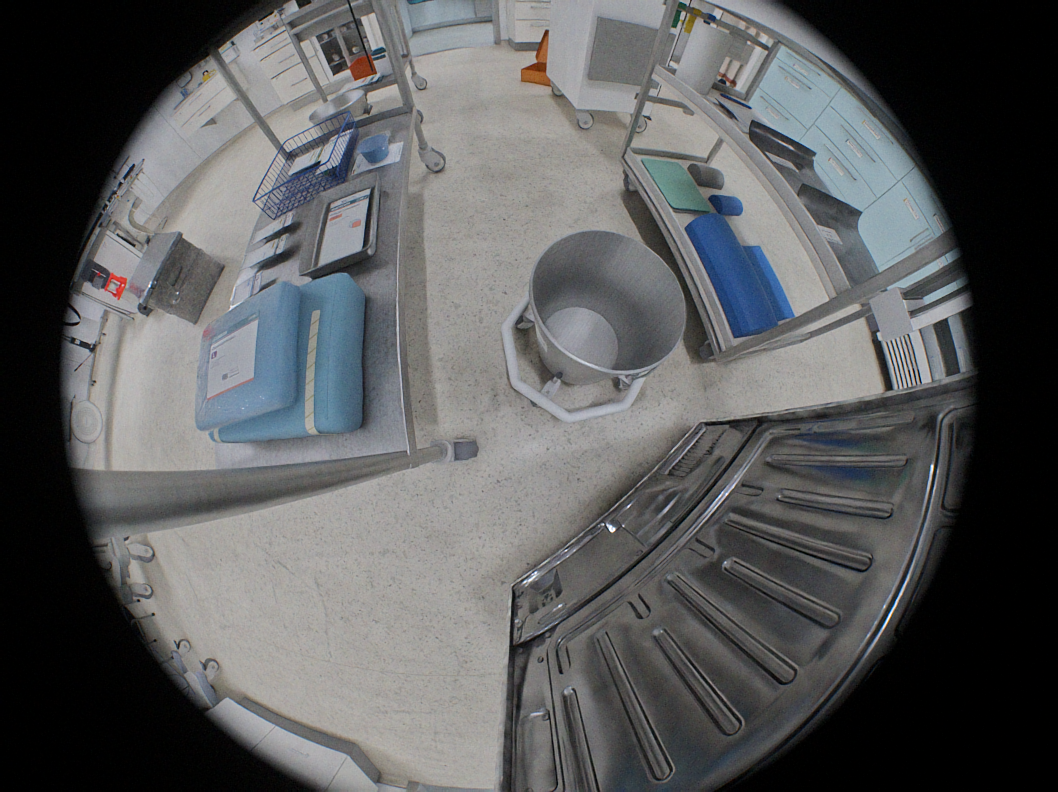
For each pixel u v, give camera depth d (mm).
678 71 386
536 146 984
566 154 970
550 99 1128
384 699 479
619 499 660
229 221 970
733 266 556
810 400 715
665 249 845
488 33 1753
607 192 909
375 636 551
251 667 433
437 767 372
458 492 666
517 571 617
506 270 815
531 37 1286
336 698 456
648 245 847
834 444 222
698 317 783
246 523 614
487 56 1409
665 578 299
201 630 431
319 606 564
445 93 1174
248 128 1392
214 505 80
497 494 666
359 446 402
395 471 323
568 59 740
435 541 634
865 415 193
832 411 272
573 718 163
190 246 632
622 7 384
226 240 927
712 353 676
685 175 711
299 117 1283
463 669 534
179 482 64
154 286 502
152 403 704
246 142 1310
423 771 354
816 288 840
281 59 765
